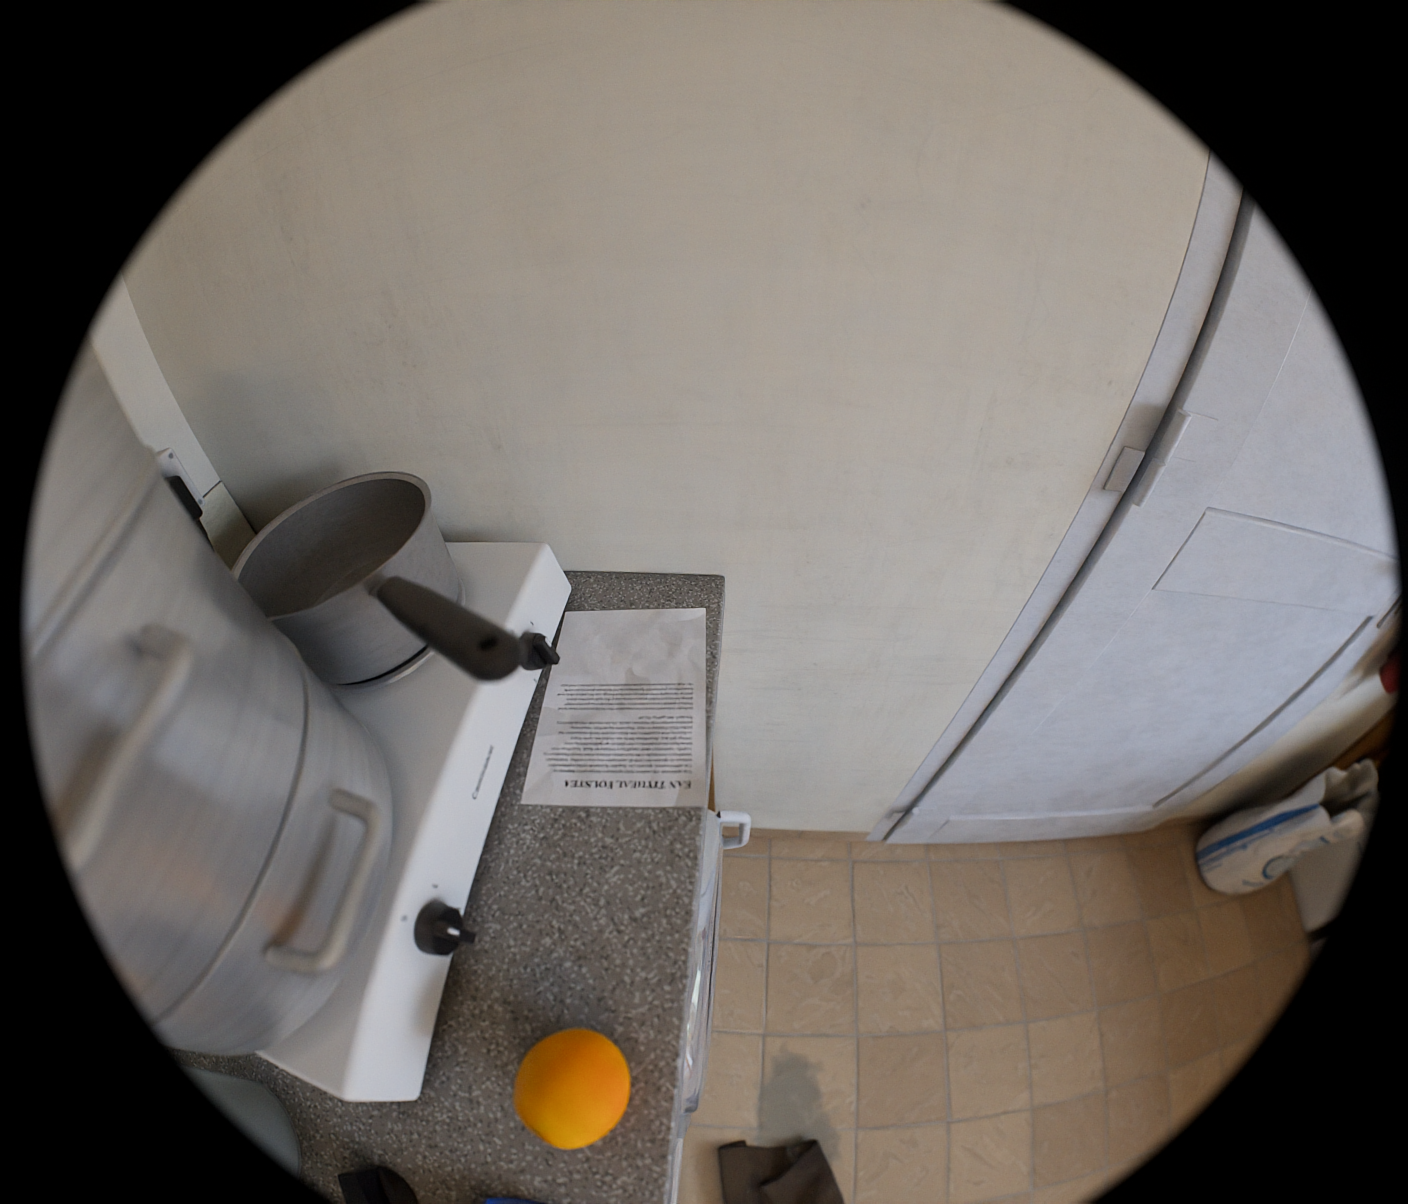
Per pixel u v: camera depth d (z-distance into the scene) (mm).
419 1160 196
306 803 191
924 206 267
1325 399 273
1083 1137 650
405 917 250
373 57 185
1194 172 191
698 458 438
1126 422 356
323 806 203
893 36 185
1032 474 411
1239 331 260
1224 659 571
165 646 107
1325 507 356
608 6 181
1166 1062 713
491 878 331
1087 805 983
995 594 529
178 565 140
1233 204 195
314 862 189
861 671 655
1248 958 817
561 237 302
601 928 309
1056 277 284
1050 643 567
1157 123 176
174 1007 111
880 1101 792
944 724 743
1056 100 191
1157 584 475
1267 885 934
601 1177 203
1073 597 507
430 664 371
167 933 110
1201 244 230
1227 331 264
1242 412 309
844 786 939
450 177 265
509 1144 212
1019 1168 639
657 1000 278
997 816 1024
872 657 631
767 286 323
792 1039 896
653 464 446
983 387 359
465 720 338
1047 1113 712
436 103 222
